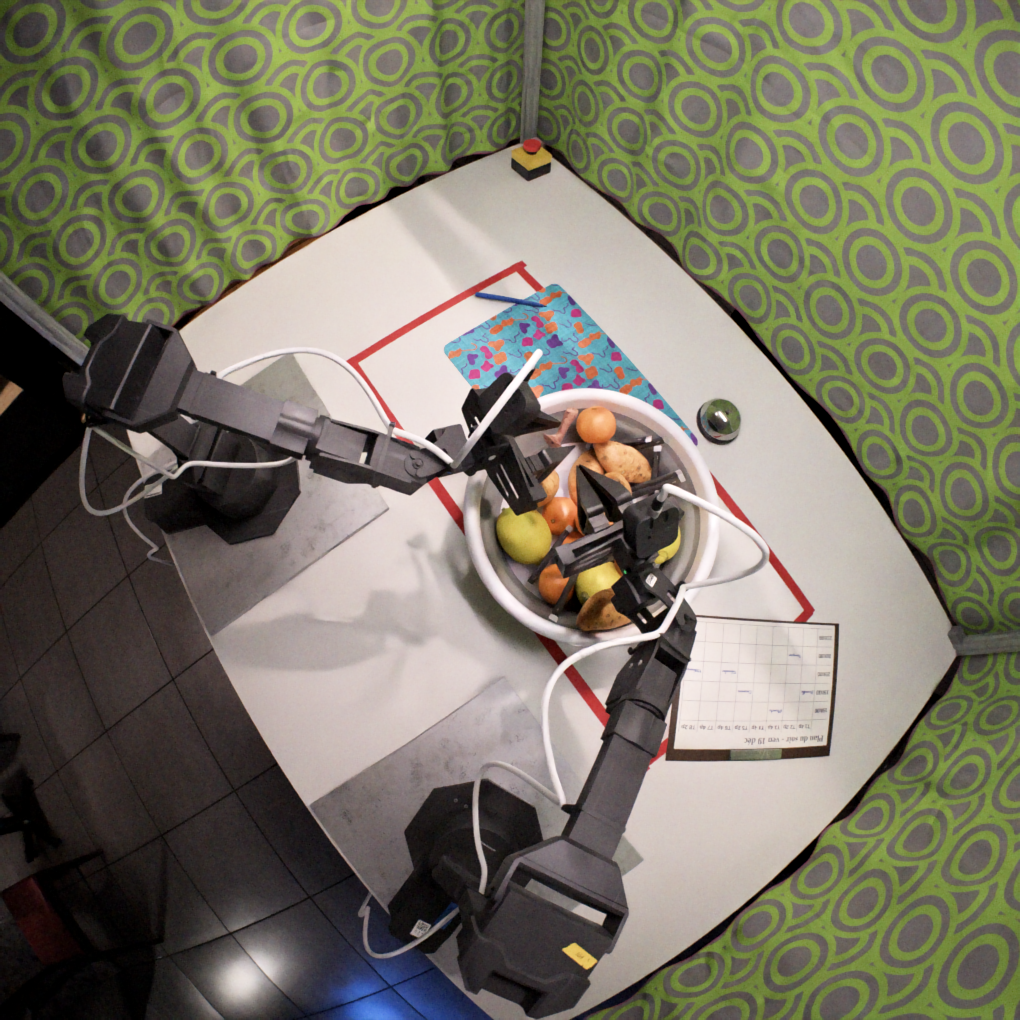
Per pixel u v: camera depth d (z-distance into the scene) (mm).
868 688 689
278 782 1417
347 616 729
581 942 251
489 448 490
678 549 704
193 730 1453
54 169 434
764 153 581
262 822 1373
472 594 740
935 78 271
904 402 643
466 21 667
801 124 495
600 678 706
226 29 441
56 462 1731
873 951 329
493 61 773
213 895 1272
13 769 1326
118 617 1554
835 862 545
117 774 1382
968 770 470
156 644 1534
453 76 785
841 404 785
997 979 137
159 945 1166
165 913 1223
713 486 660
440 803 636
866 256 551
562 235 933
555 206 958
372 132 800
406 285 895
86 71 340
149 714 1459
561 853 294
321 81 645
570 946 249
